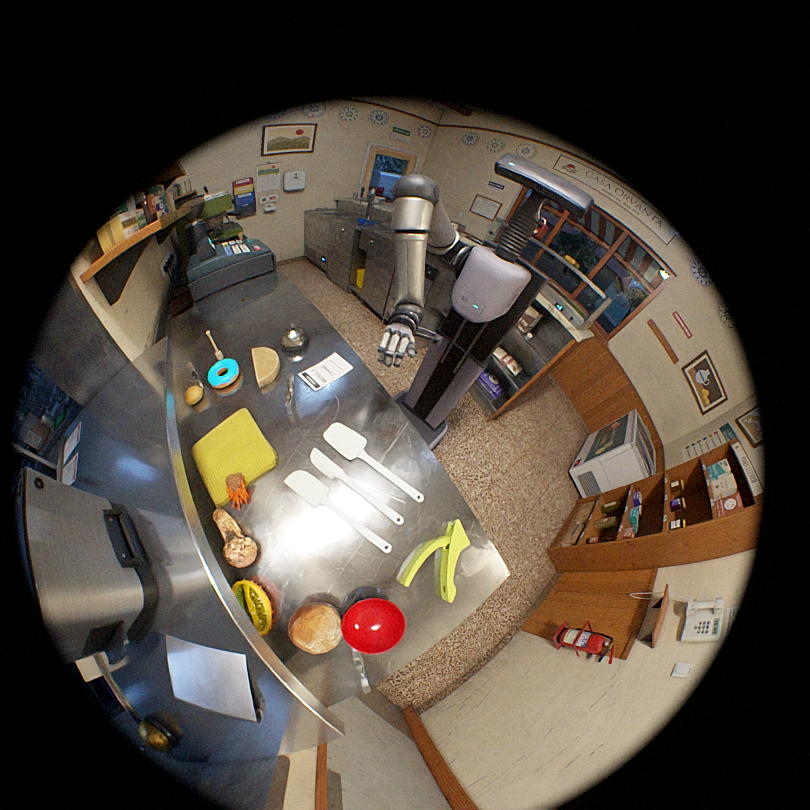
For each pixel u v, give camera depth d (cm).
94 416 19.8
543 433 191.3
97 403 20.7
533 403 202.6
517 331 111.8
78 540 6.9
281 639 32.7
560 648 77.3
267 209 112.5
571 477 183.6
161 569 18.9
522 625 120.2
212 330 51.5
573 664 60.1
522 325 109.2
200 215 41.8
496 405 164.0
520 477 166.4
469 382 89.0
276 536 39.3
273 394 48.5
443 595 41.0
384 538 43.6
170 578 19.0
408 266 31.3
